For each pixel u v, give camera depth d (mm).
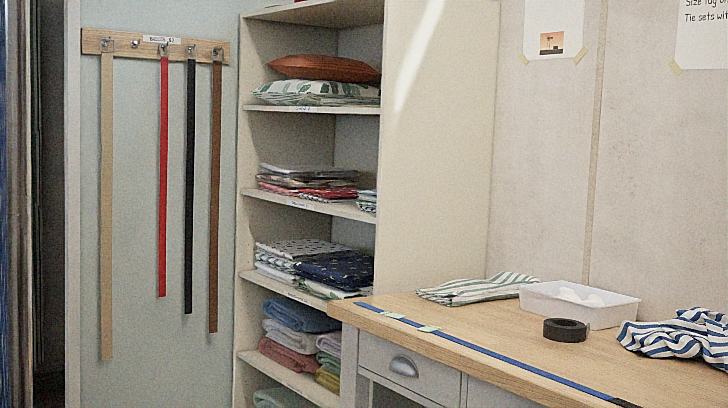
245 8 2836
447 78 2236
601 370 1552
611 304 1861
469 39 2267
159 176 2721
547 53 2185
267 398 2827
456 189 2302
